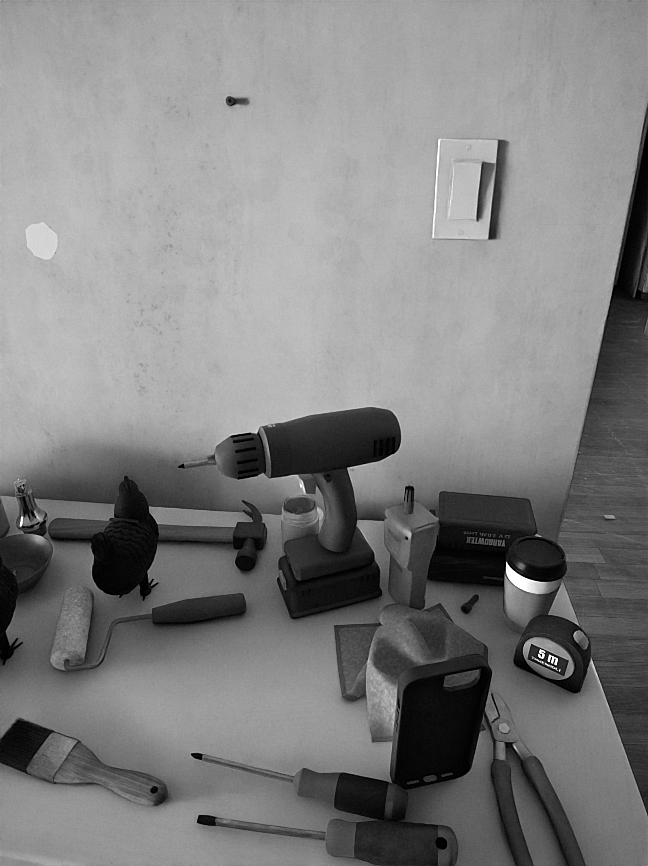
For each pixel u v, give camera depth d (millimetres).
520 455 810
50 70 645
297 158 664
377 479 855
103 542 601
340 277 723
